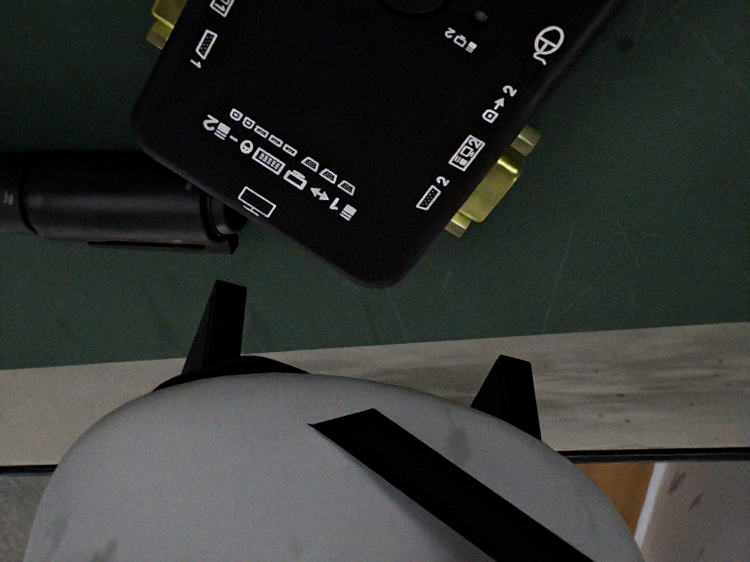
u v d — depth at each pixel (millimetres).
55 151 312
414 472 141
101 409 372
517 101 235
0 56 299
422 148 246
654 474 458
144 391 361
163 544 135
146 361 353
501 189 258
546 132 268
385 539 135
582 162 270
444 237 293
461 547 138
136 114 264
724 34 244
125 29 284
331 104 246
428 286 303
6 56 298
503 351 313
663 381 304
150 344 344
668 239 275
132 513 139
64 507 146
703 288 280
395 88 240
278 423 146
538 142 270
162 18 257
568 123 265
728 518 391
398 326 314
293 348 329
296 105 249
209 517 136
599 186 272
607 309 292
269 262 313
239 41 244
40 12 288
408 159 249
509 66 230
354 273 271
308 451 143
